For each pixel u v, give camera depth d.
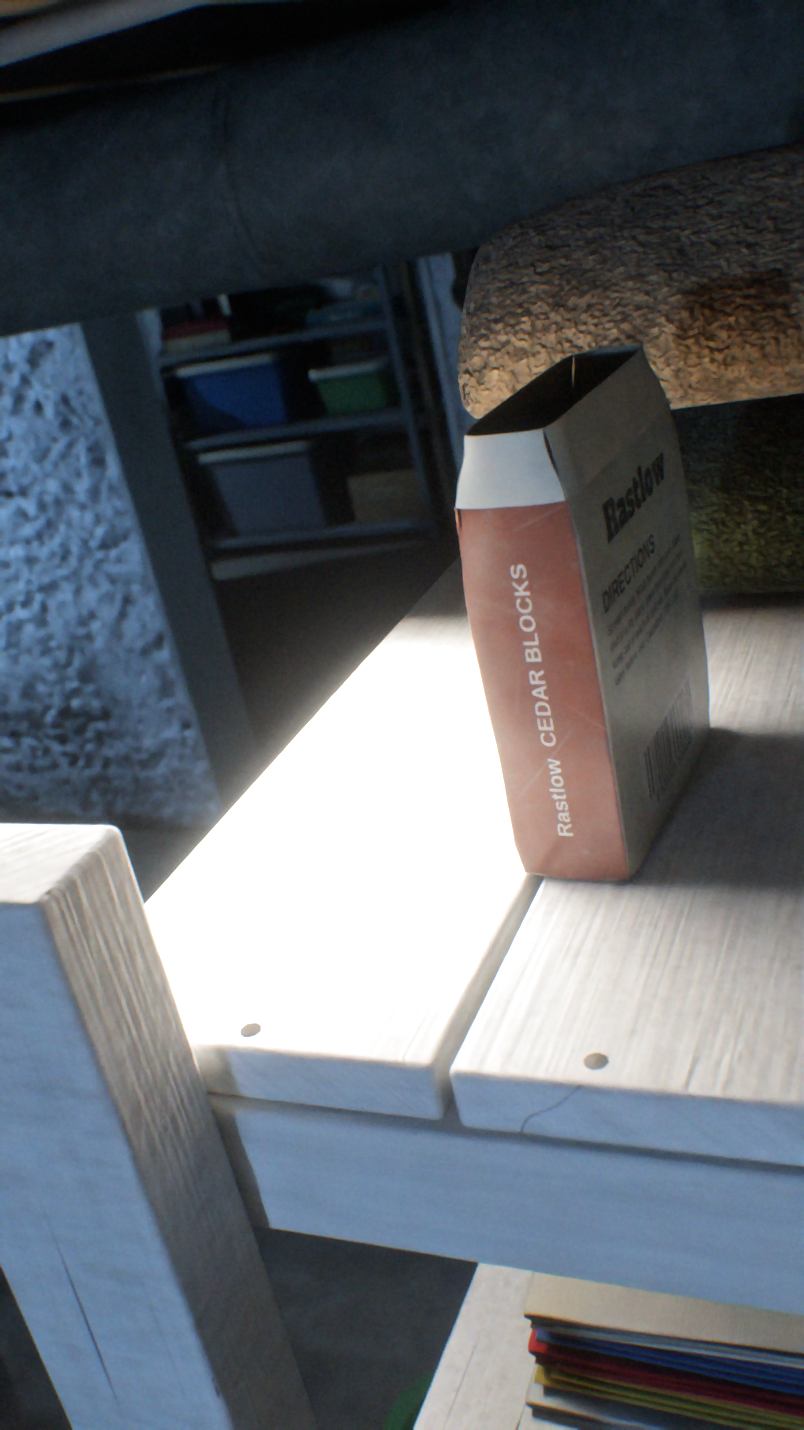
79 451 3.500
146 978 0.347
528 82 1.229
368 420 5.850
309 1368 2.149
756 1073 0.314
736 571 0.555
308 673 4.898
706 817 0.421
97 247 1.475
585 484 0.358
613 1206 0.333
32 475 3.587
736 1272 0.327
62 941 0.316
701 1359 0.575
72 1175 0.351
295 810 0.488
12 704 4.006
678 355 0.516
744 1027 0.329
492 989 0.366
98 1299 0.373
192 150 1.387
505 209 1.313
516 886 0.409
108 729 3.899
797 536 0.543
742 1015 0.333
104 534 3.592
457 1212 0.357
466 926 0.396
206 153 1.380
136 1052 0.342
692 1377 0.581
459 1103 0.342
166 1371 0.377
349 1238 0.379
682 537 0.435
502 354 0.546
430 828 0.454
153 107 1.423
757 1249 0.321
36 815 4.191
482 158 1.274
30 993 0.323
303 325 5.990
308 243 1.401
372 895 0.423
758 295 0.502
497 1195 0.348
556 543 0.355
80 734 3.977
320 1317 2.236
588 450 0.364
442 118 1.270
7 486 3.641
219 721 3.857
